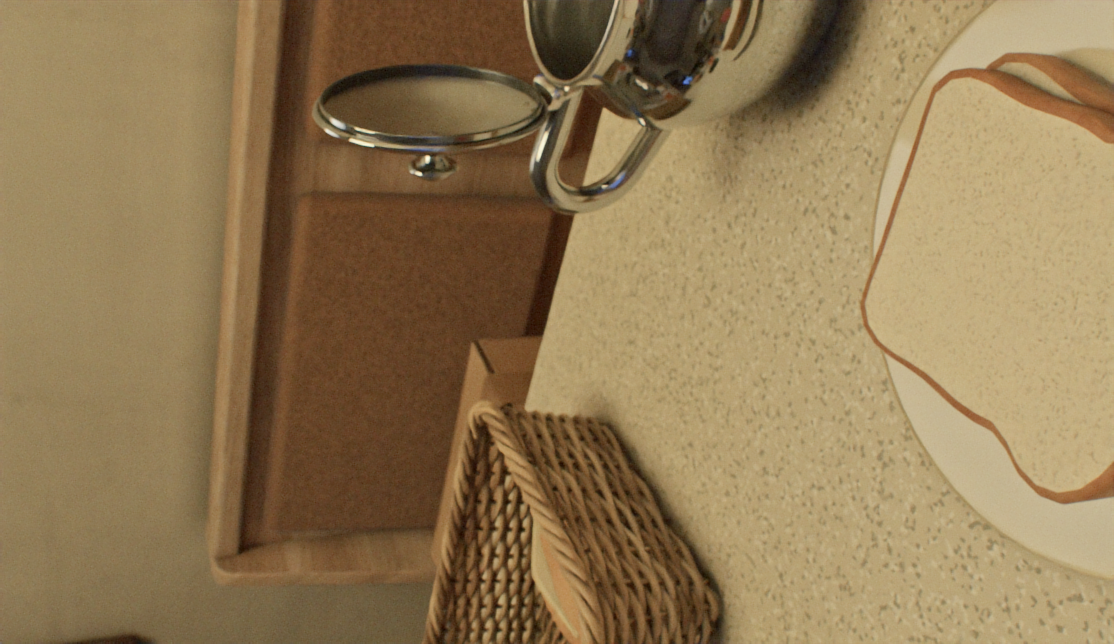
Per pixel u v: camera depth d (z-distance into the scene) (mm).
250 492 1388
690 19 413
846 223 456
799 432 489
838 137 459
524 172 1244
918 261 359
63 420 1314
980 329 336
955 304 345
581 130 1237
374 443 1369
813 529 481
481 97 487
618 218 647
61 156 1124
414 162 469
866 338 446
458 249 1231
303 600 1651
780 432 502
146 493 1425
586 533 554
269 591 1614
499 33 1092
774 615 510
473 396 1180
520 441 608
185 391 1350
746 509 529
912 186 361
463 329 1299
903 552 429
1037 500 353
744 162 524
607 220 661
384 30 1060
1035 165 316
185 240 1229
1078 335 304
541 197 491
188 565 1526
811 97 475
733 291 536
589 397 690
